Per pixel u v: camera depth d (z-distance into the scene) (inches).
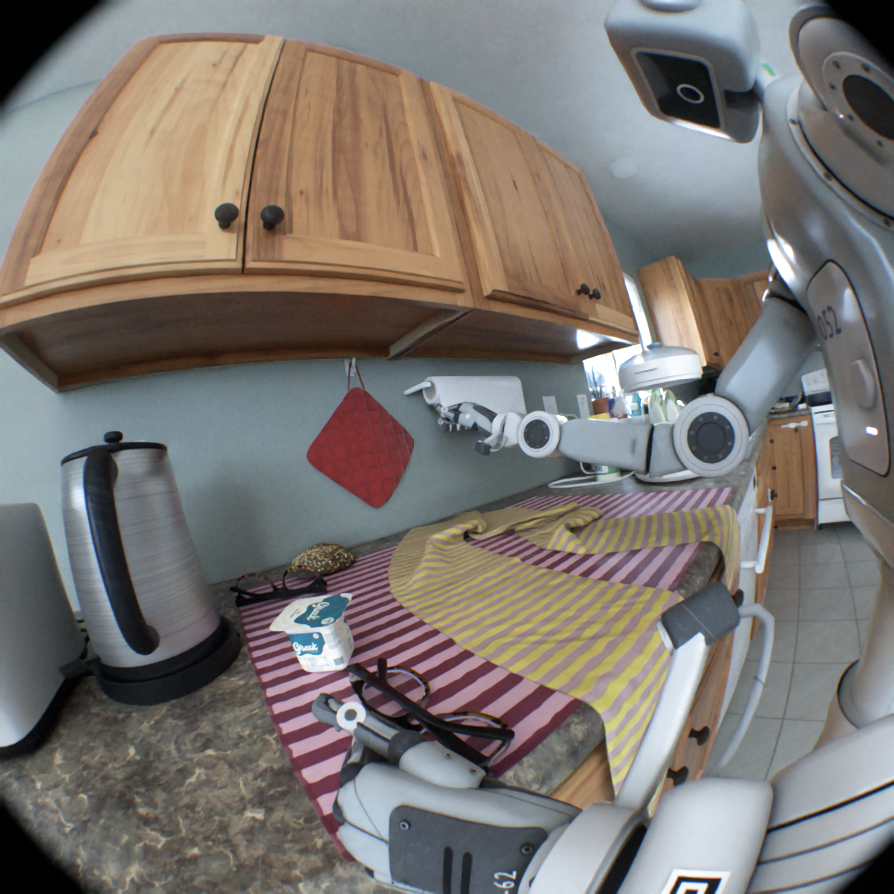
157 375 19.46
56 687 4.39
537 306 27.33
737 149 41.16
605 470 36.59
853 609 33.29
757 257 83.82
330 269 16.23
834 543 56.93
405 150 20.17
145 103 7.54
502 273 24.44
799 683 27.90
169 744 5.07
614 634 9.19
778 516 78.07
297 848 3.05
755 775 18.62
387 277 18.50
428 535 27.58
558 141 48.32
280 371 25.89
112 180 7.94
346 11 16.55
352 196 17.30
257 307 17.55
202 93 10.04
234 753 5.46
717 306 86.58
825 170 2.61
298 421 26.60
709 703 17.10
